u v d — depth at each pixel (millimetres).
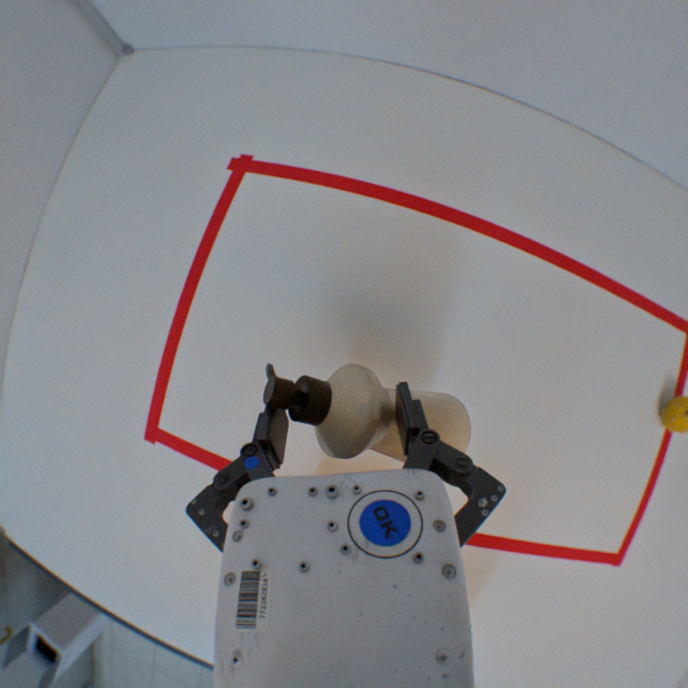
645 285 373
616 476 375
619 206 375
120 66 432
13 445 442
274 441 160
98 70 407
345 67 403
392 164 398
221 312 412
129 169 425
